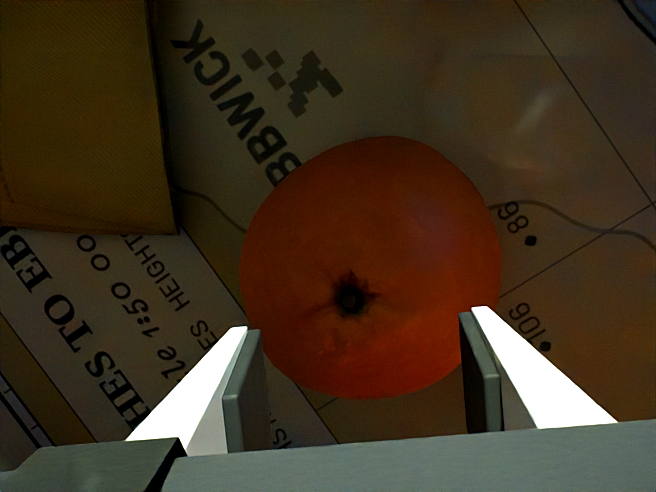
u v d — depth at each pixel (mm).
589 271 258
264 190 267
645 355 260
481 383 129
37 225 274
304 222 218
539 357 124
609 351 261
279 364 232
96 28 249
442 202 220
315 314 215
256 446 141
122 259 277
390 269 212
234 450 128
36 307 284
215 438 120
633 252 255
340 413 276
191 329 278
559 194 255
